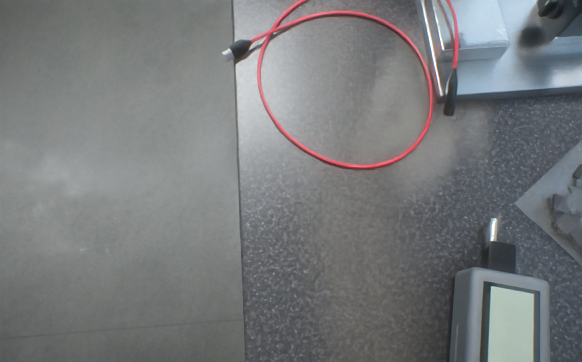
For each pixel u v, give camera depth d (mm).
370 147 395
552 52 407
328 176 387
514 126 400
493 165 388
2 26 1459
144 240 1223
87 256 1210
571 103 407
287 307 351
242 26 439
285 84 417
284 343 342
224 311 1159
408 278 358
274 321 348
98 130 1333
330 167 389
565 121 401
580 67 401
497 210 375
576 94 410
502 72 401
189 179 1280
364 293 354
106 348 1132
